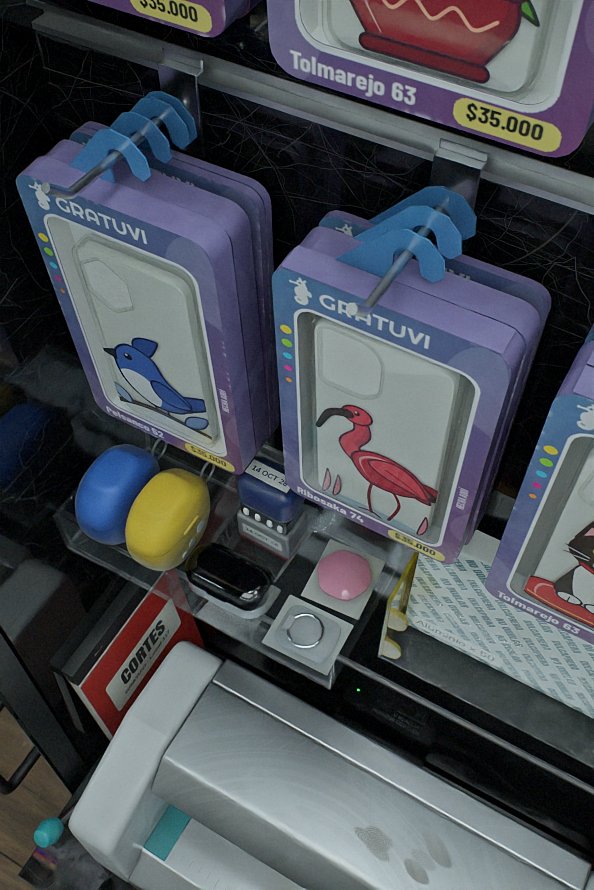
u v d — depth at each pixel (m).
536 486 0.407
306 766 0.754
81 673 0.791
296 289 0.395
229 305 0.438
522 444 0.490
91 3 0.417
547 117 0.280
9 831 1.726
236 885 0.815
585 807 0.811
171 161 0.434
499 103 0.285
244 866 0.825
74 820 0.762
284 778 0.748
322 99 0.390
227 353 0.459
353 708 0.931
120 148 0.398
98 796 0.764
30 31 0.447
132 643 0.853
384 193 0.411
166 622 0.903
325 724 0.780
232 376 0.477
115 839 0.753
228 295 0.432
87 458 0.673
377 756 0.763
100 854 0.780
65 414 0.621
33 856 0.886
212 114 0.429
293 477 0.540
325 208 0.436
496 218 0.389
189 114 0.416
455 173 0.380
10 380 0.549
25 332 0.543
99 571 0.772
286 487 0.598
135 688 0.892
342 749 0.767
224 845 0.835
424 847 0.716
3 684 0.704
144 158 0.395
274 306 0.413
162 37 0.410
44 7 0.433
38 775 0.964
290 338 0.427
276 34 0.308
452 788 0.748
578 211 0.366
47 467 0.628
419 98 0.298
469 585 0.574
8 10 0.429
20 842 1.714
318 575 0.643
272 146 0.424
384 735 0.943
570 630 0.497
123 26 0.417
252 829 0.735
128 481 0.621
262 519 0.631
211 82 0.415
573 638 0.556
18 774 0.879
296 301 0.401
